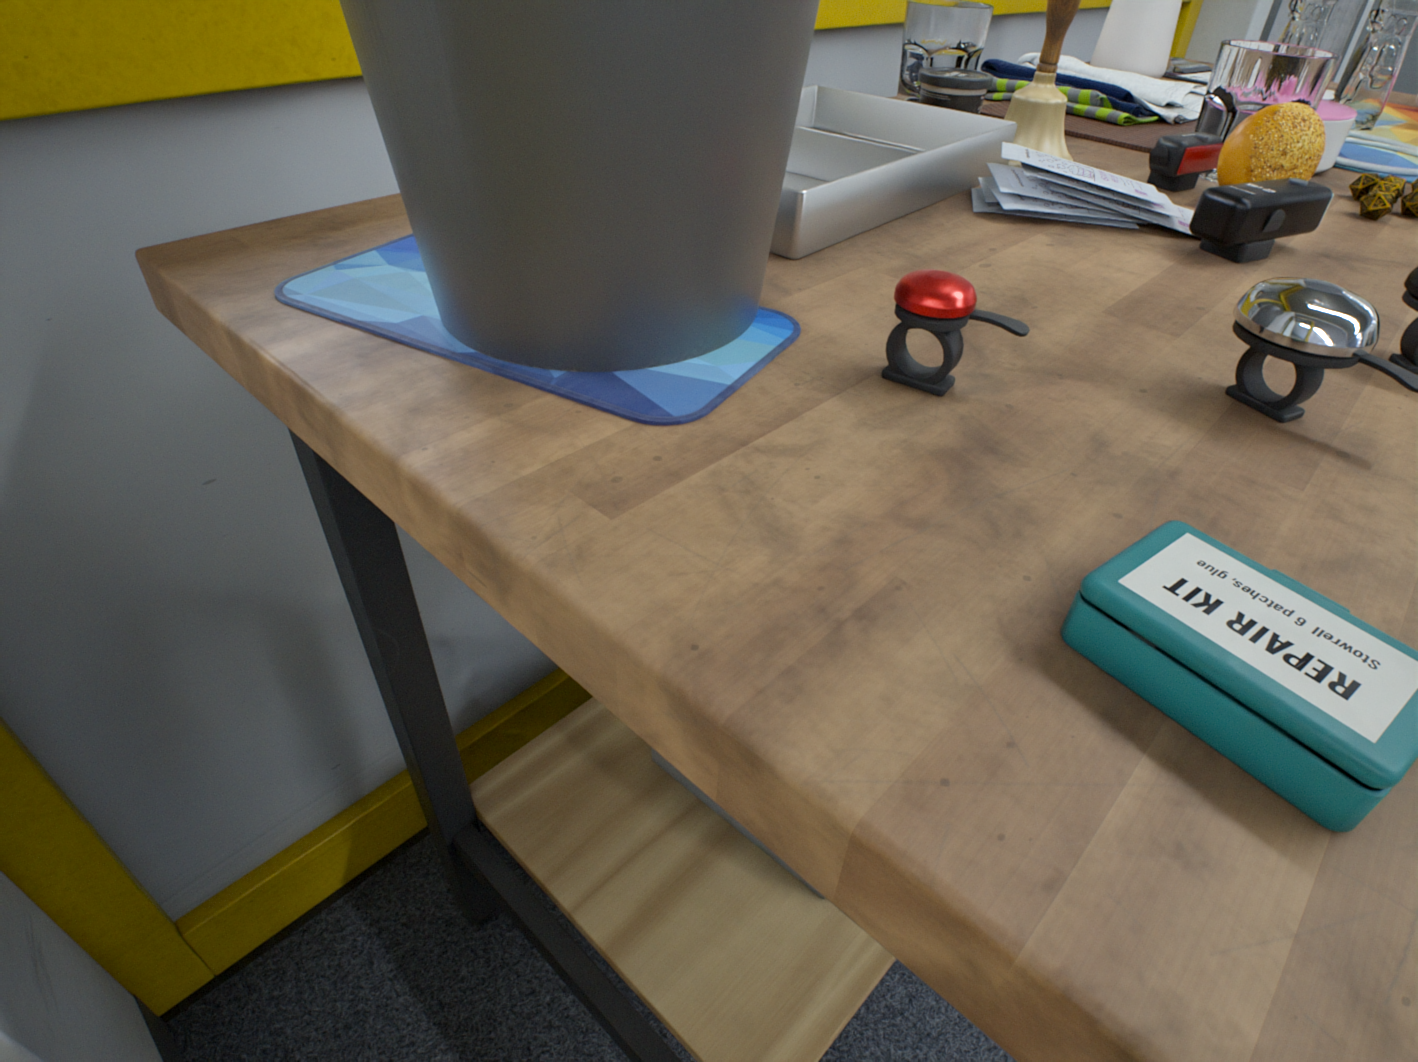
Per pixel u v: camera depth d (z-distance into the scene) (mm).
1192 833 183
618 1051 839
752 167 316
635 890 759
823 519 273
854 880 192
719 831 811
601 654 237
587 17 250
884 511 278
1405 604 249
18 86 443
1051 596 246
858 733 203
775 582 247
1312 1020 151
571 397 329
